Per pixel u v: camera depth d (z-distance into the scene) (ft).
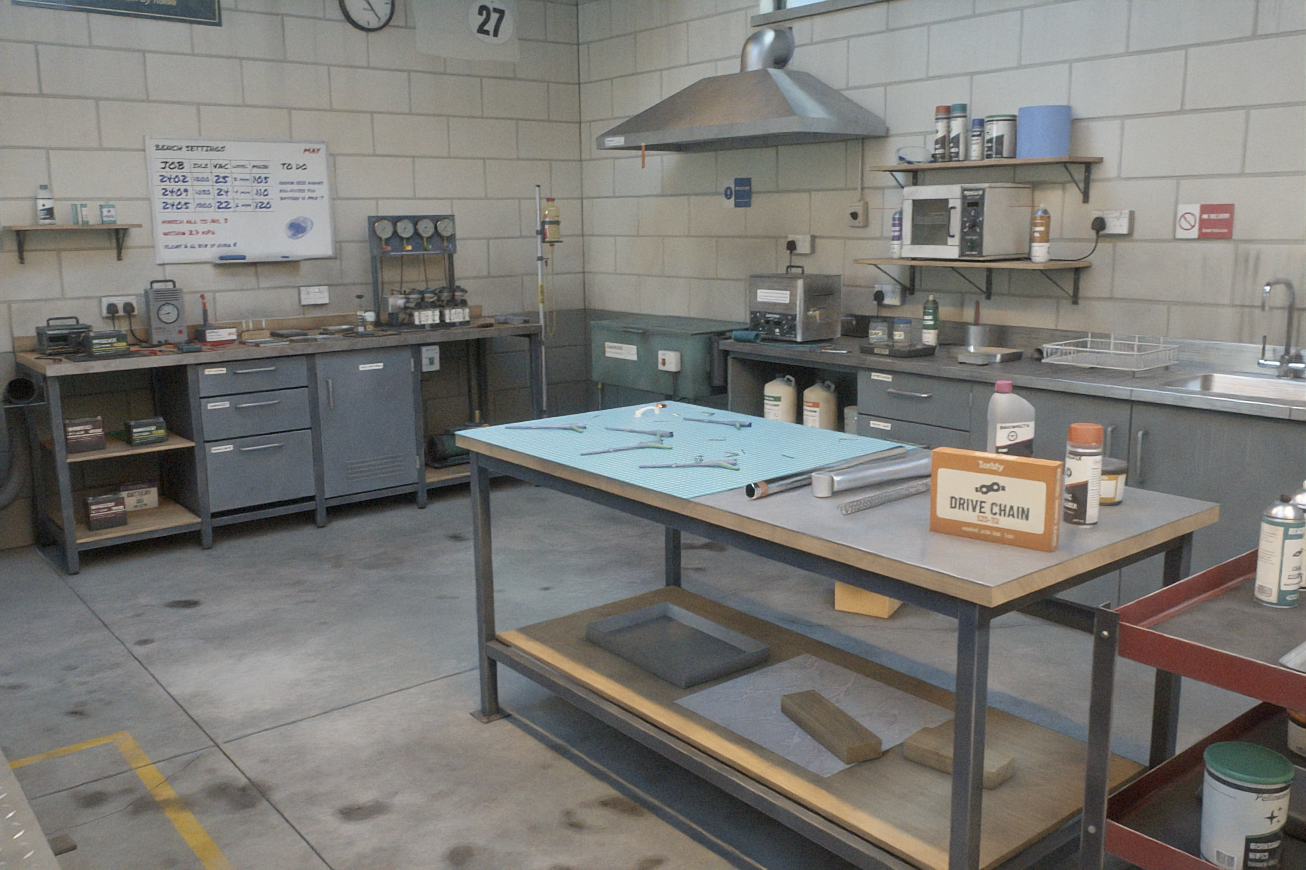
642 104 20.664
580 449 9.707
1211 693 11.295
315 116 18.890
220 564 15.982
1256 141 12.476
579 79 22.103
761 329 16.711
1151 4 13.180
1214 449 11.328
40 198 16.080
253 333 17.965
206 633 13.314
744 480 8.496
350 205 19.494
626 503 8.711
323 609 14.079
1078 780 7.920
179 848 8.754
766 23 17.868
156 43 17.194
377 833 8.930
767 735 8.661
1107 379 12.426
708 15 19.022
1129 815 6.147
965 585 6.186
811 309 16.069
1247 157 12.571
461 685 11.734
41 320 16.731
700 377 17.255
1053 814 7.479
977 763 6.437
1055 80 14.249
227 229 18.200
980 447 13.520
